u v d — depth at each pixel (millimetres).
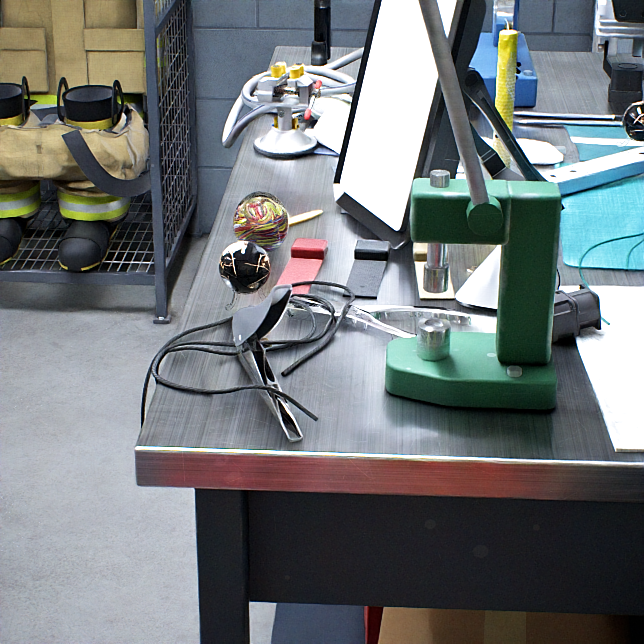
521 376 1369
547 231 1334
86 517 2893
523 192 1326
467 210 1318
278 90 2073
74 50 3947
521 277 1353
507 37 1893
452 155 1751
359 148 1834
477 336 1450
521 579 1406
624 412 1360
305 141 2091
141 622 2578
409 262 1709
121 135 3693
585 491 1294
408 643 1753
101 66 3956
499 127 1753
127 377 3459
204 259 1714
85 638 2534
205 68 4127
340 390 1408
